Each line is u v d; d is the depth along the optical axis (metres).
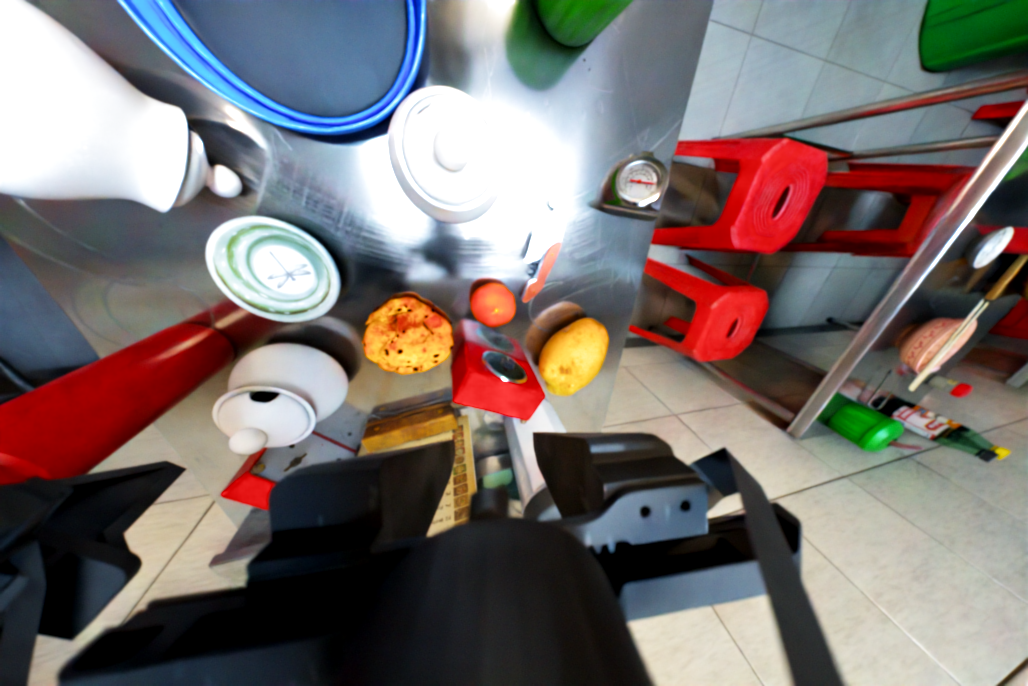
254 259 0.242
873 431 0.706
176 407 0.290
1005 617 0.477
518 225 0.299
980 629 0.459
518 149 0.266
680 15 0.251
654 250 1.220
